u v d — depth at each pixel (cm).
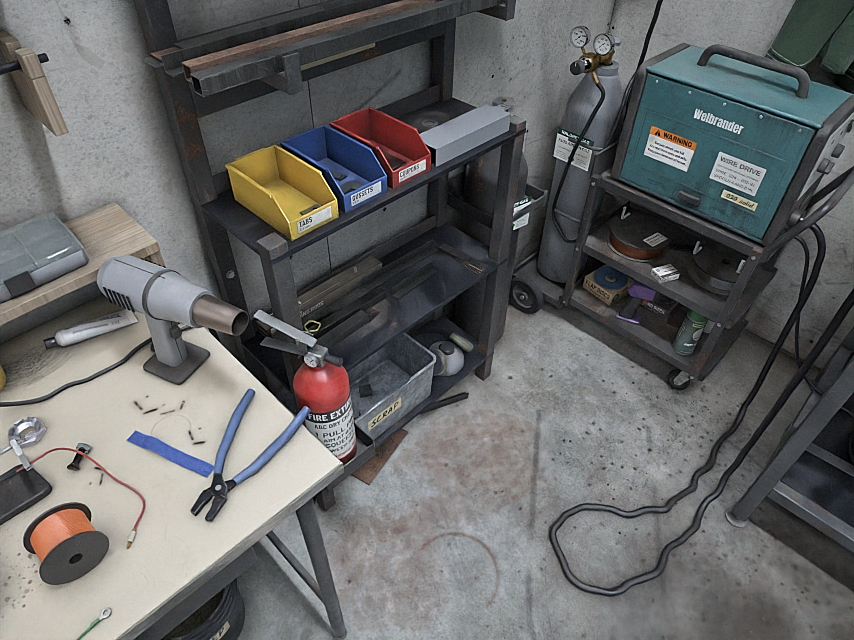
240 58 83.1
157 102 97.7
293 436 86.0
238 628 132.8
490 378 193.0
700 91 139.2
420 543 152.1
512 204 146.2
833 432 153.6
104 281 82.5
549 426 179.4
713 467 169.4
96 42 86.2
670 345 187.1
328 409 110.9
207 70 77.6
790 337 198.7
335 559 148.6
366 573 146.1
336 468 82.6
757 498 146.5
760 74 144.4
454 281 151.7
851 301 112.8
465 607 140.5
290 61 80.8
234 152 113.6
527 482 165.4
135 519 76.1
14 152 85.7
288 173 111.0
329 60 112.4
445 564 148.1
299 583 144.0
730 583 144.9
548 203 202.5
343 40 88.4
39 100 74.1
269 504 78.1
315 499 160.7
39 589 69.1
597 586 144.4
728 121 138.0
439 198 162.0
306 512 90.7
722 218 151.2
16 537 73.8
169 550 73.2
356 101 129.4
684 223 155.5
